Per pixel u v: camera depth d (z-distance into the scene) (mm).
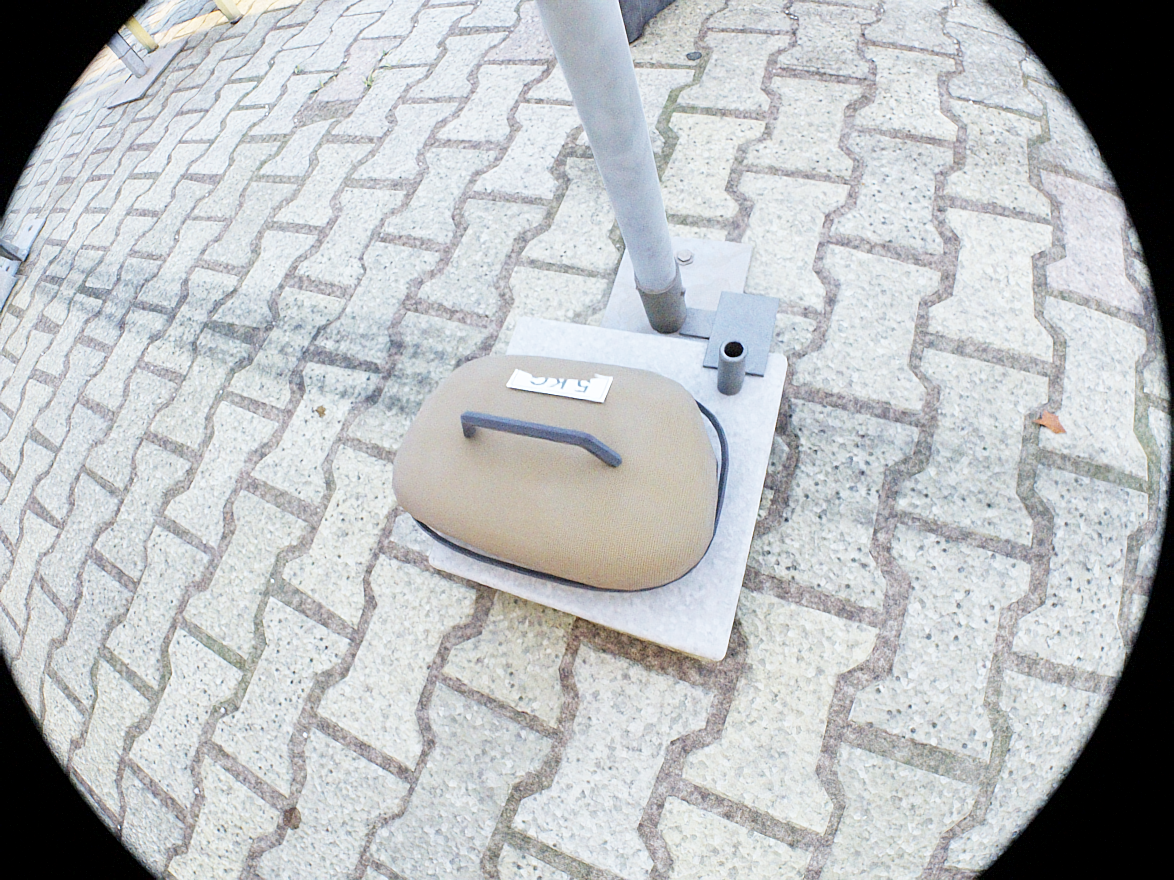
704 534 408
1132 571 450
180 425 836
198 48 1440
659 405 432
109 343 978
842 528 546
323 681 625
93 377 959
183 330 922
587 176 805
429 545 652
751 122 768
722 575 456
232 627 679
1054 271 578
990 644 471
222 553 728
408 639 616
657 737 518
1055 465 511
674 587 462
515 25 1013
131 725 666
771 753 488
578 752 530
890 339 602
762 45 825
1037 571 482
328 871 539
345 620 645
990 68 706
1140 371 511
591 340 570
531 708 557
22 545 855
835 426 584
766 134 757
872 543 535
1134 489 475
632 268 713
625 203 406
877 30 784
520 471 432
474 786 541
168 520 777
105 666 710
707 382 521
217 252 978
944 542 515
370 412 746
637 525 401
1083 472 499
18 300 1199
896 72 741
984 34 734
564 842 502
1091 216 586
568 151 838
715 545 466
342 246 884
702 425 436
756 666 520
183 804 605
